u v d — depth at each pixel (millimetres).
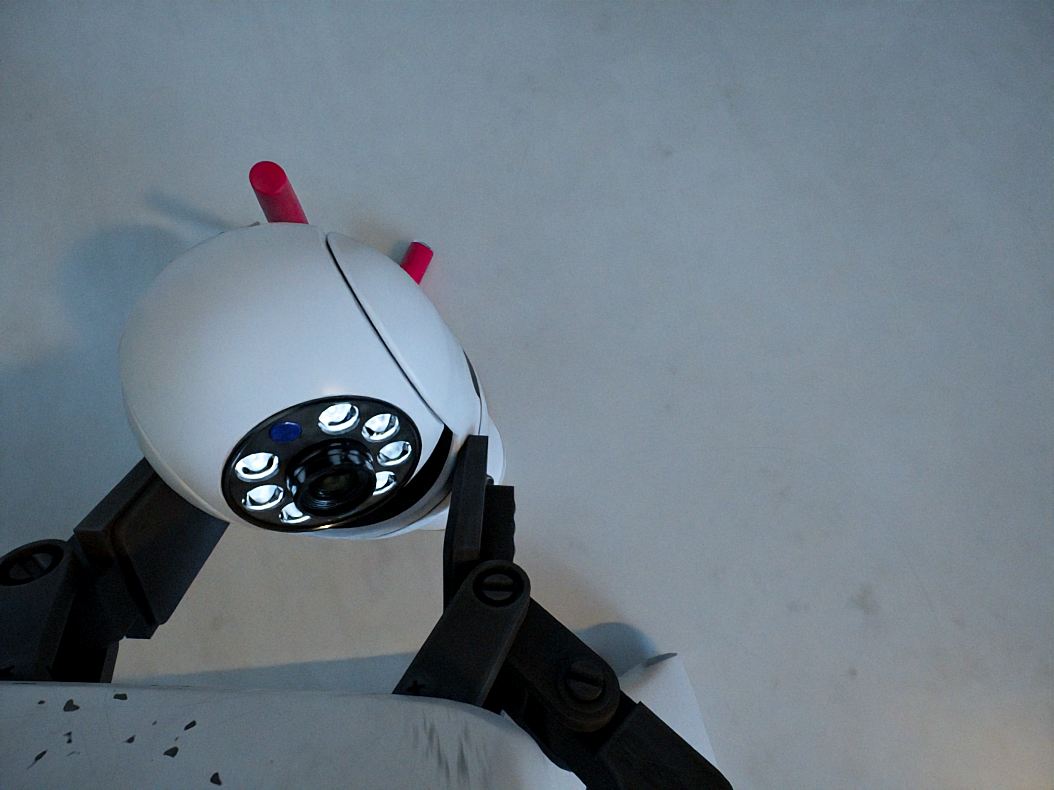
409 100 293
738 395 241
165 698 71
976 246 251
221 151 293
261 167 142
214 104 301
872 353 242
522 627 98
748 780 205
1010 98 268
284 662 226
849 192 262
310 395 86
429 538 235
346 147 288
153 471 114
